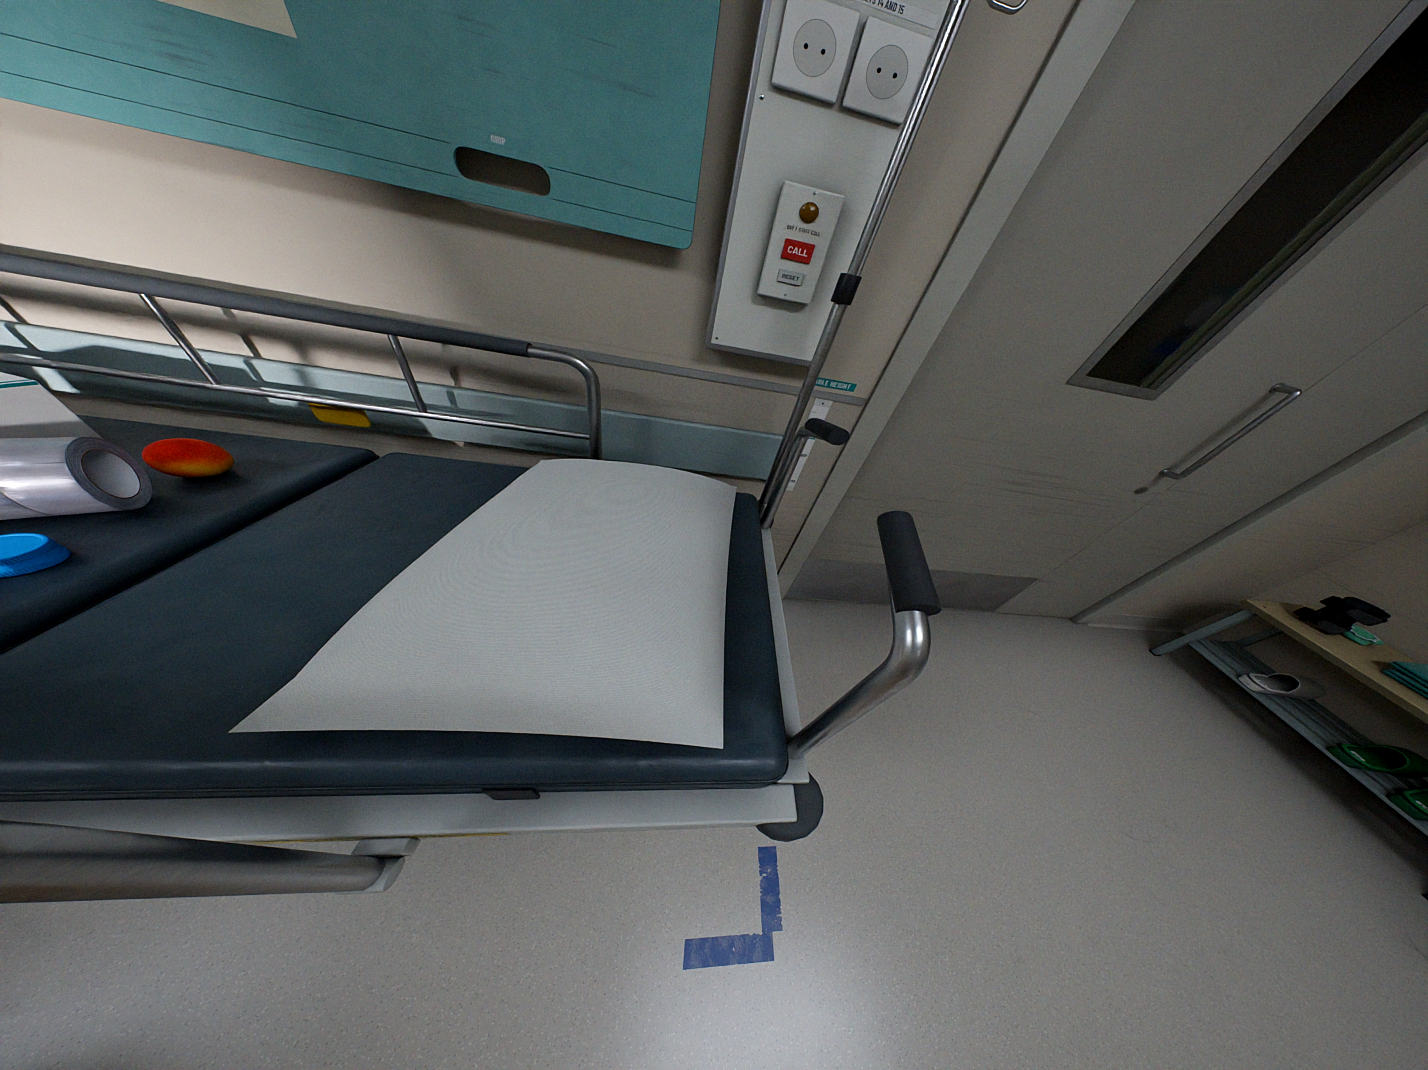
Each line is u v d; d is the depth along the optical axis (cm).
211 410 78.8
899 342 76.0
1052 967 75.0
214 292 57.5
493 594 36.6
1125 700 137.5
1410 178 62.4
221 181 55.5
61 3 42.0
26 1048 50.5
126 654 35.4
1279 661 151.9
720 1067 58.8
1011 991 71.2
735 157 55.9
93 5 42.2
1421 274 73.1
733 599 55.8
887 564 32.2
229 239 60.3
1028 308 74.6
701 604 43.9
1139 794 108.4
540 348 65.8
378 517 56.8
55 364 64.2
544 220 60.3
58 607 38.6
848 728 109.2
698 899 74.0
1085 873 89.5
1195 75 53.1
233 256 61.9
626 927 69.2
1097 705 133.2
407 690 31.4
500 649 33.7
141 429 64.2
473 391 78.6
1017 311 75.0
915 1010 67.1
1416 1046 74.9
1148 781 112.3
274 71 46.1
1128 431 97.4
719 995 64.6
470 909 67.6
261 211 58.0
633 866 76.3
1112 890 87.6
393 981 59.9
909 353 77.3
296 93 47.4
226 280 64.3
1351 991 80.2
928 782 100.6
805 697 115.1
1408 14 49.8
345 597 44.5
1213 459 105.7
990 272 69.8
